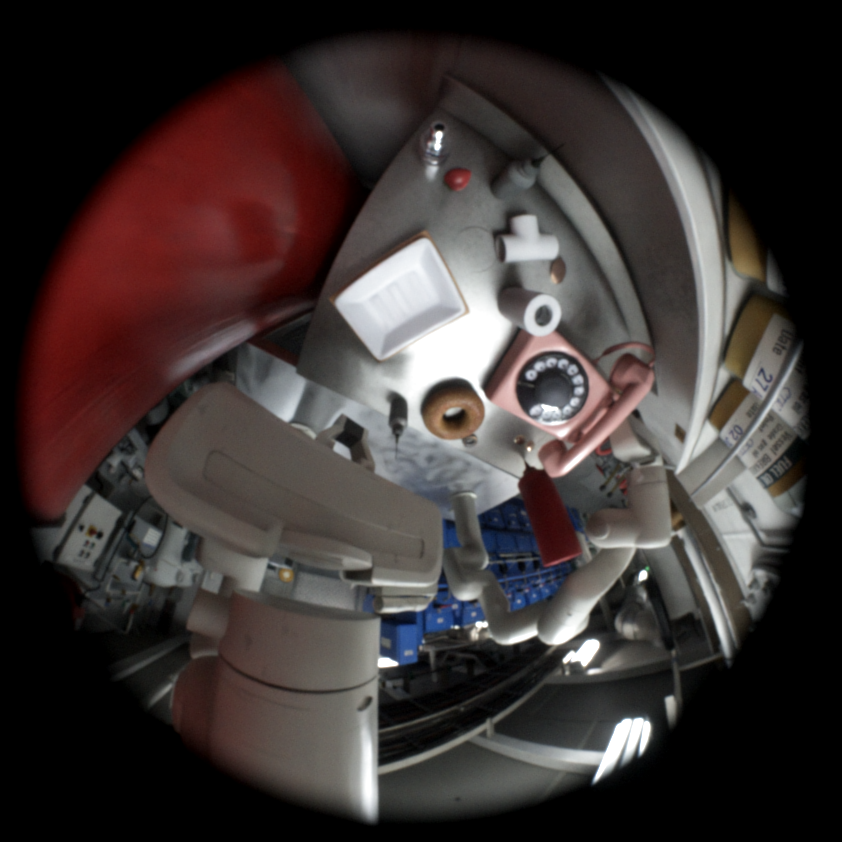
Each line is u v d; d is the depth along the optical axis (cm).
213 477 6.0
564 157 5.6
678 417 19.9
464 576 48.2
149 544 61.3
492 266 18.1
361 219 14.6
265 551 5.9
